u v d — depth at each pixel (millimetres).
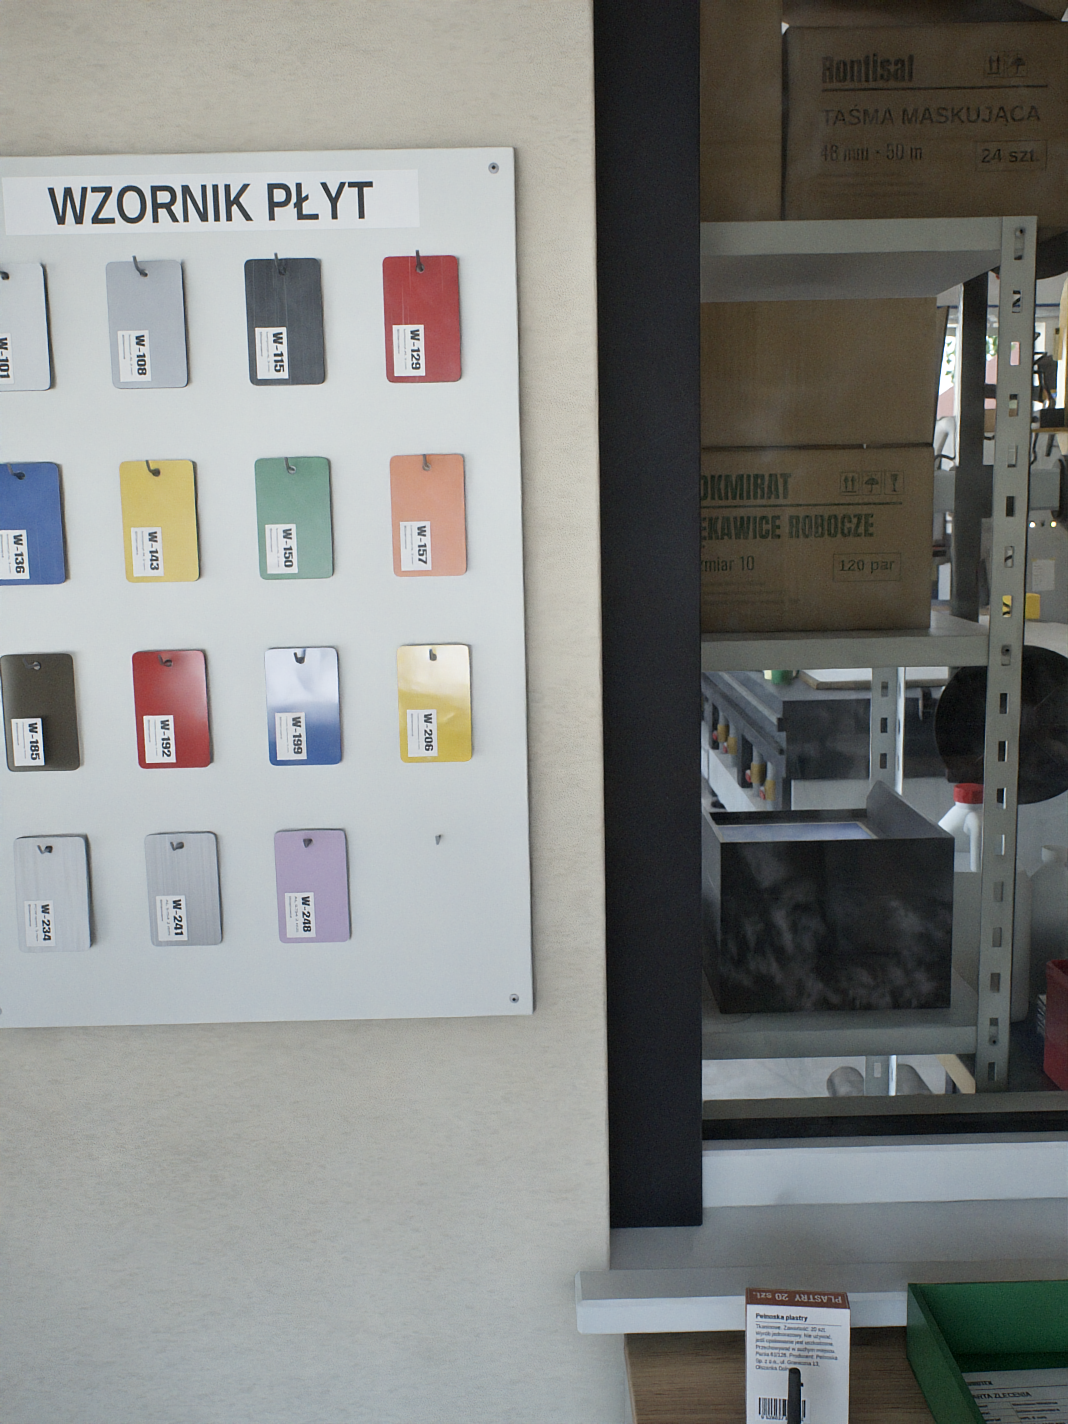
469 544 1003
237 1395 1122
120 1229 1099
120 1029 1072
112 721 1020
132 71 963
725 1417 1002
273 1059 1078
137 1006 1055
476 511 1000
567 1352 1120
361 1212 1099
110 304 965
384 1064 1080
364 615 1010
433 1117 1087
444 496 988
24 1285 1105
